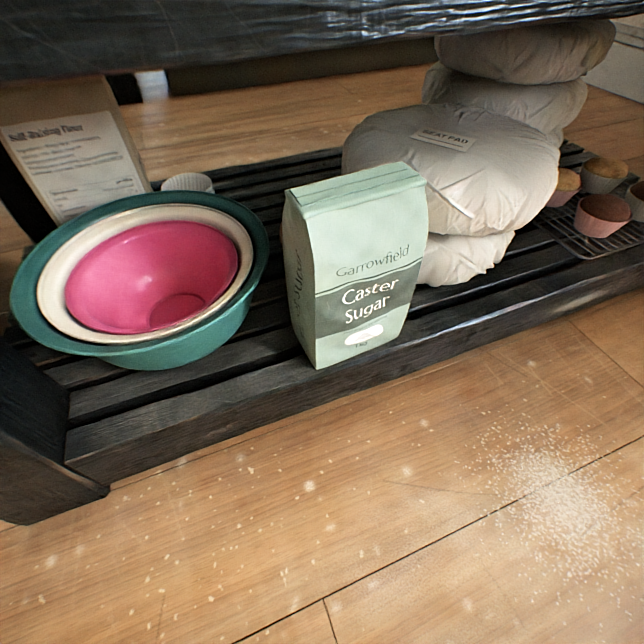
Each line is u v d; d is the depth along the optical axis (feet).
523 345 1.725
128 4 0.412
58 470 1.045
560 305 1.624
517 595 1.101
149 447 1.170
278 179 2.152
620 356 1.679
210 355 1.302
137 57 0.450
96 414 1.179
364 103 3.827
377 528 1.222
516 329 1.635
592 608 1.080
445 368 1.642
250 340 1.346
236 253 1.210
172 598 1.101
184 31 0.448
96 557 1.172
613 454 1.381
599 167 1.793
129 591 1.113
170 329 0.962
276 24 0.480
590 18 0.650
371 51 4.407
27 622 1.065
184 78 3.900
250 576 1.136
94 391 1.207
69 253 1.181
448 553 1.174
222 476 1.337
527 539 1.198
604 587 1.113
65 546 1.192
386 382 1.596
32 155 1.304
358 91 4.072
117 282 1.299
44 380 1.095
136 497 1.290
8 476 0.975
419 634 1.043
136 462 1.210
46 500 1.147
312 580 1.129
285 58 4.118
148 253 1.358
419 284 1.577
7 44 0.400
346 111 3.683
